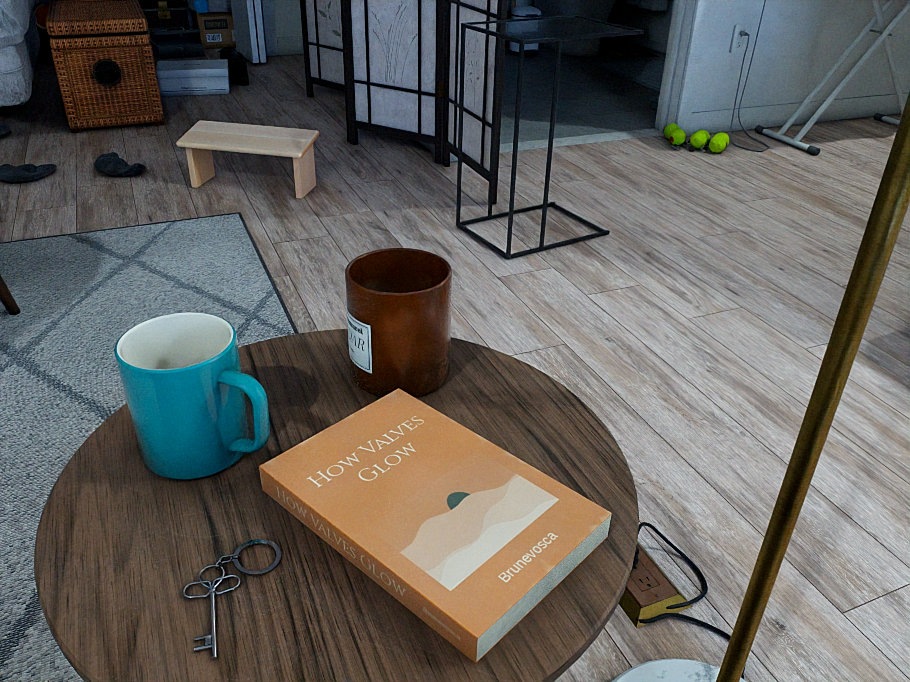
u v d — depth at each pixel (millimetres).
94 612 450
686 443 1506
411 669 425
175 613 452
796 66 3417
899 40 3591
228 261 2131
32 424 1487
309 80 3686
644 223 2471
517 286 2064
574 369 1722
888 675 1070
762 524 1320
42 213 2404
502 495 515
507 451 589
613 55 4832
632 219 2498
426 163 2922
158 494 537
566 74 4313
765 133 3377
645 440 1511
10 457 1403
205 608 456
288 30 4531
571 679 1053
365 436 565
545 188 2158
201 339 574
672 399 1633
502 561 465
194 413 521
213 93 3731
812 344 1847
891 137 3436
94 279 2017
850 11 3386
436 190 2674
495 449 556
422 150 3058
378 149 3054
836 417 1594
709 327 1903
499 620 432
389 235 2330
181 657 427
